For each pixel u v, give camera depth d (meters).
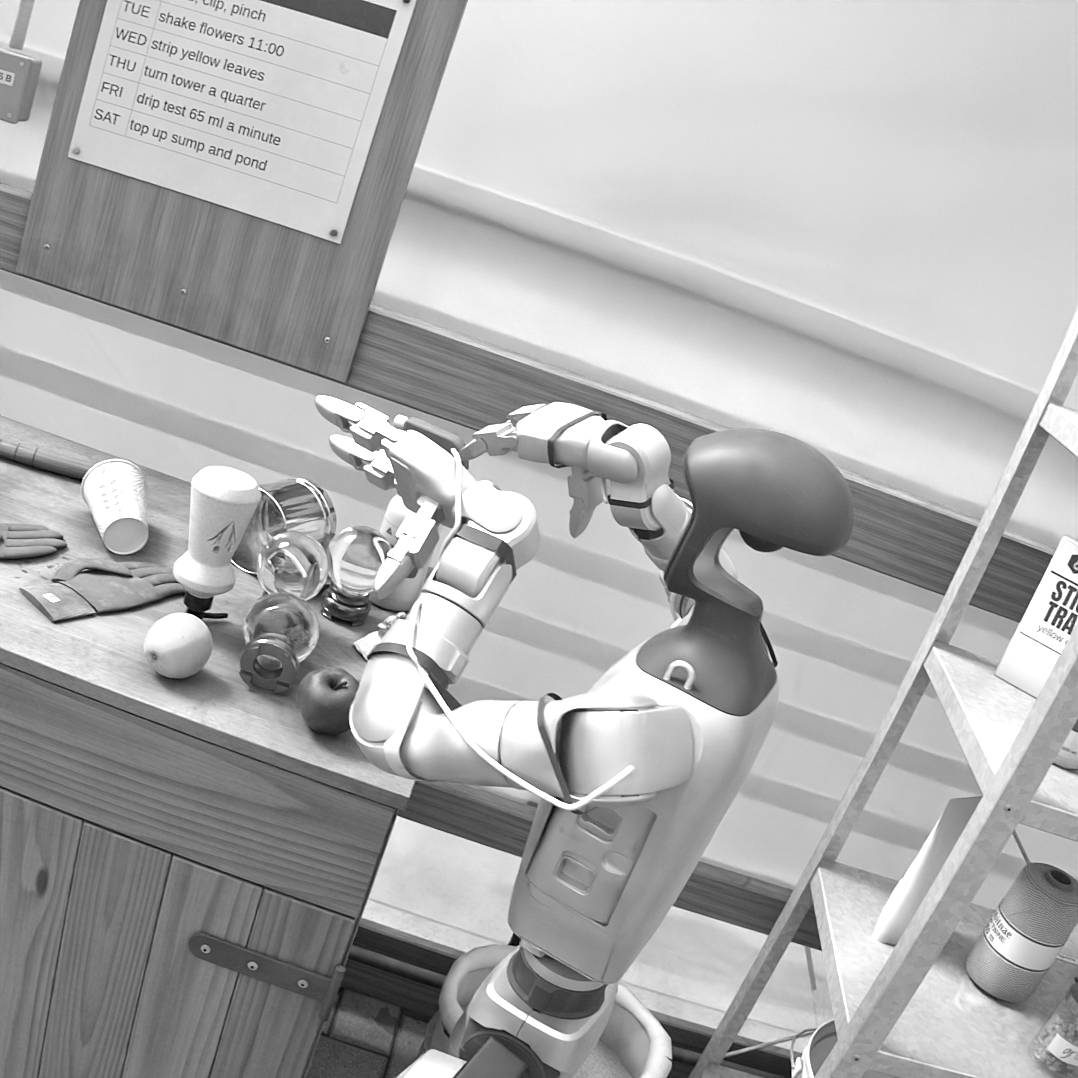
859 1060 1.393
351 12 1.497
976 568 1.613
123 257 1.630
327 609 1.438
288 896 1.223
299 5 1.499
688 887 1.891
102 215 1.613
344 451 1.142
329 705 1.174
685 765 0.899
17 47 1.566
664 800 0.923
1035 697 1.561
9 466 1.524
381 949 2.034
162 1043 1.308
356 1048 1.952
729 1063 2.007
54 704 1.171
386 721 0.947
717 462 0.915
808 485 0.898
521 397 1.659
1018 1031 1.506
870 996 1.387
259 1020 1.280
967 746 1.397
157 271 1.633
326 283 1.618
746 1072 2.001
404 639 0.978
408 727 0.946
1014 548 1.664
